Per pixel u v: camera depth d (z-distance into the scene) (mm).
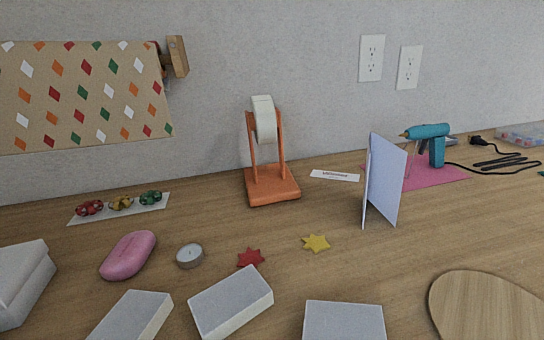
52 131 449
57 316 342
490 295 338
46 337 320
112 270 371
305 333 284
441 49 723
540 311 320
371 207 523
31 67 411
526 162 662
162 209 539
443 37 710
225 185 617
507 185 579
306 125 704
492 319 311
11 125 432
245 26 562
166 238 461
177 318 331
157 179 650
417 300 341
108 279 376
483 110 867
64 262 422
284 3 565
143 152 613
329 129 730
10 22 463
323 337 279
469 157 707
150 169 634
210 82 590
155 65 454
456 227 463
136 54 444
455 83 787
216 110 620
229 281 348
